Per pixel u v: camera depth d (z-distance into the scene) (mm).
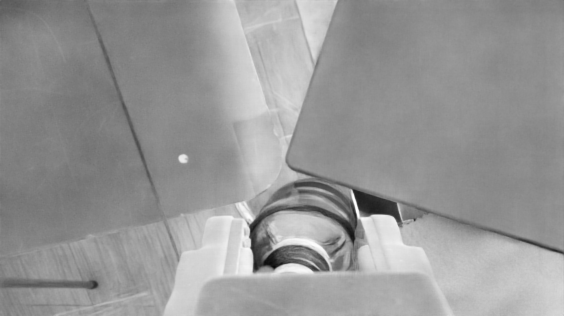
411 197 265
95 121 628
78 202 637
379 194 264
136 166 635
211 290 69
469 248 378
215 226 150
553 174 267
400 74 255
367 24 250
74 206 637
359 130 259
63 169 633
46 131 627
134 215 640
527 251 381
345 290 71
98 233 640
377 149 261
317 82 253
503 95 259
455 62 255
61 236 638
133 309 1108
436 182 265
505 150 264
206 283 71
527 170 266
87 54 615
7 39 607
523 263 382
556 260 383
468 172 265
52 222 637
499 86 258
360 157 261
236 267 133
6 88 617
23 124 624
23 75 616
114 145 632
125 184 637
